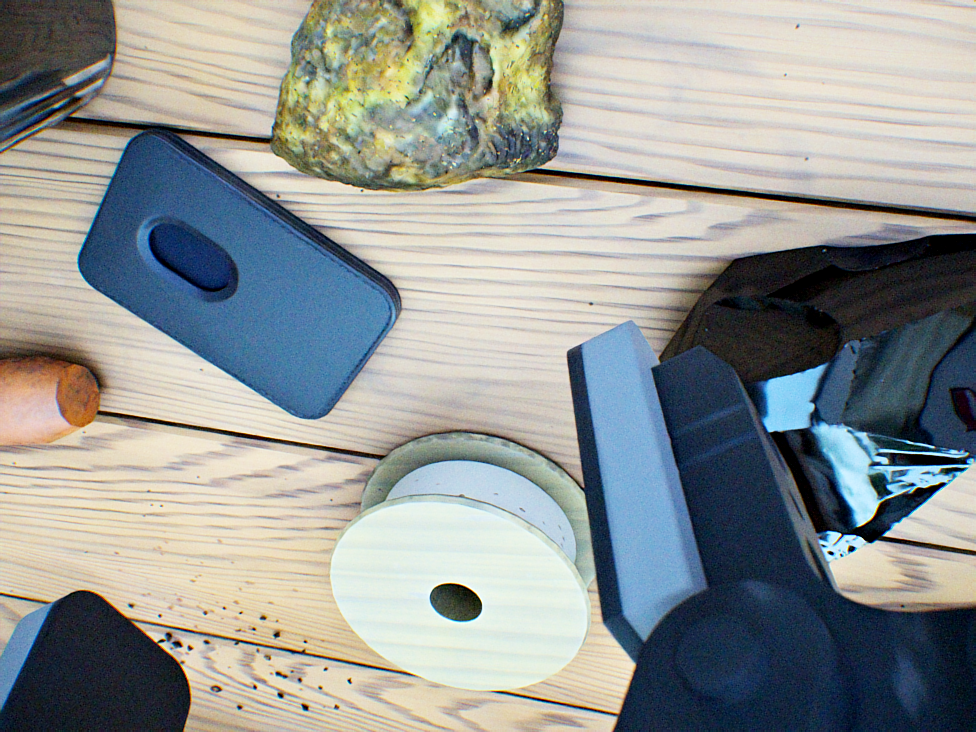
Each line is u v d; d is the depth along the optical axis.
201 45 0.274
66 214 0.316
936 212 0.259
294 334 0.314
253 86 0.277
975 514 0.306
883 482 0.237
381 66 0.233
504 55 0.233
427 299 0.305
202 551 0.391
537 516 0.319
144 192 0.297
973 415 0.235
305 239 0.294
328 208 0.295
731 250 0.275
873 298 0.247
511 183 0.278
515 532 0.300
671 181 0.268
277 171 0.291
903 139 0.248
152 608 0.418
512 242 0.288
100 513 0.392
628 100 0.257
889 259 0.259
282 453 0.353
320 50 0.241
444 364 0.317
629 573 0.068
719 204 0.268
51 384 0.327
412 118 0.236
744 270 0.270
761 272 0.267
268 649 0.419
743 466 0.076
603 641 0.371
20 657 0.107
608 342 0.092
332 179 0.262
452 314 0.306
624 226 0.278
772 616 0.058
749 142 0.257
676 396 0.087
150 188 0.296
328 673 0.417
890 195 0.257
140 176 0.294
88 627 0.113
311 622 0.401
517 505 0.317
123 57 0.281
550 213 0.280
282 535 0.377
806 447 0.236
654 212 0.274
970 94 0.239
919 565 0.321
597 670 0.381
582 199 0.276
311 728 0.441
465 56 0.239
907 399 0.233
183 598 0.410
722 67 0.248
